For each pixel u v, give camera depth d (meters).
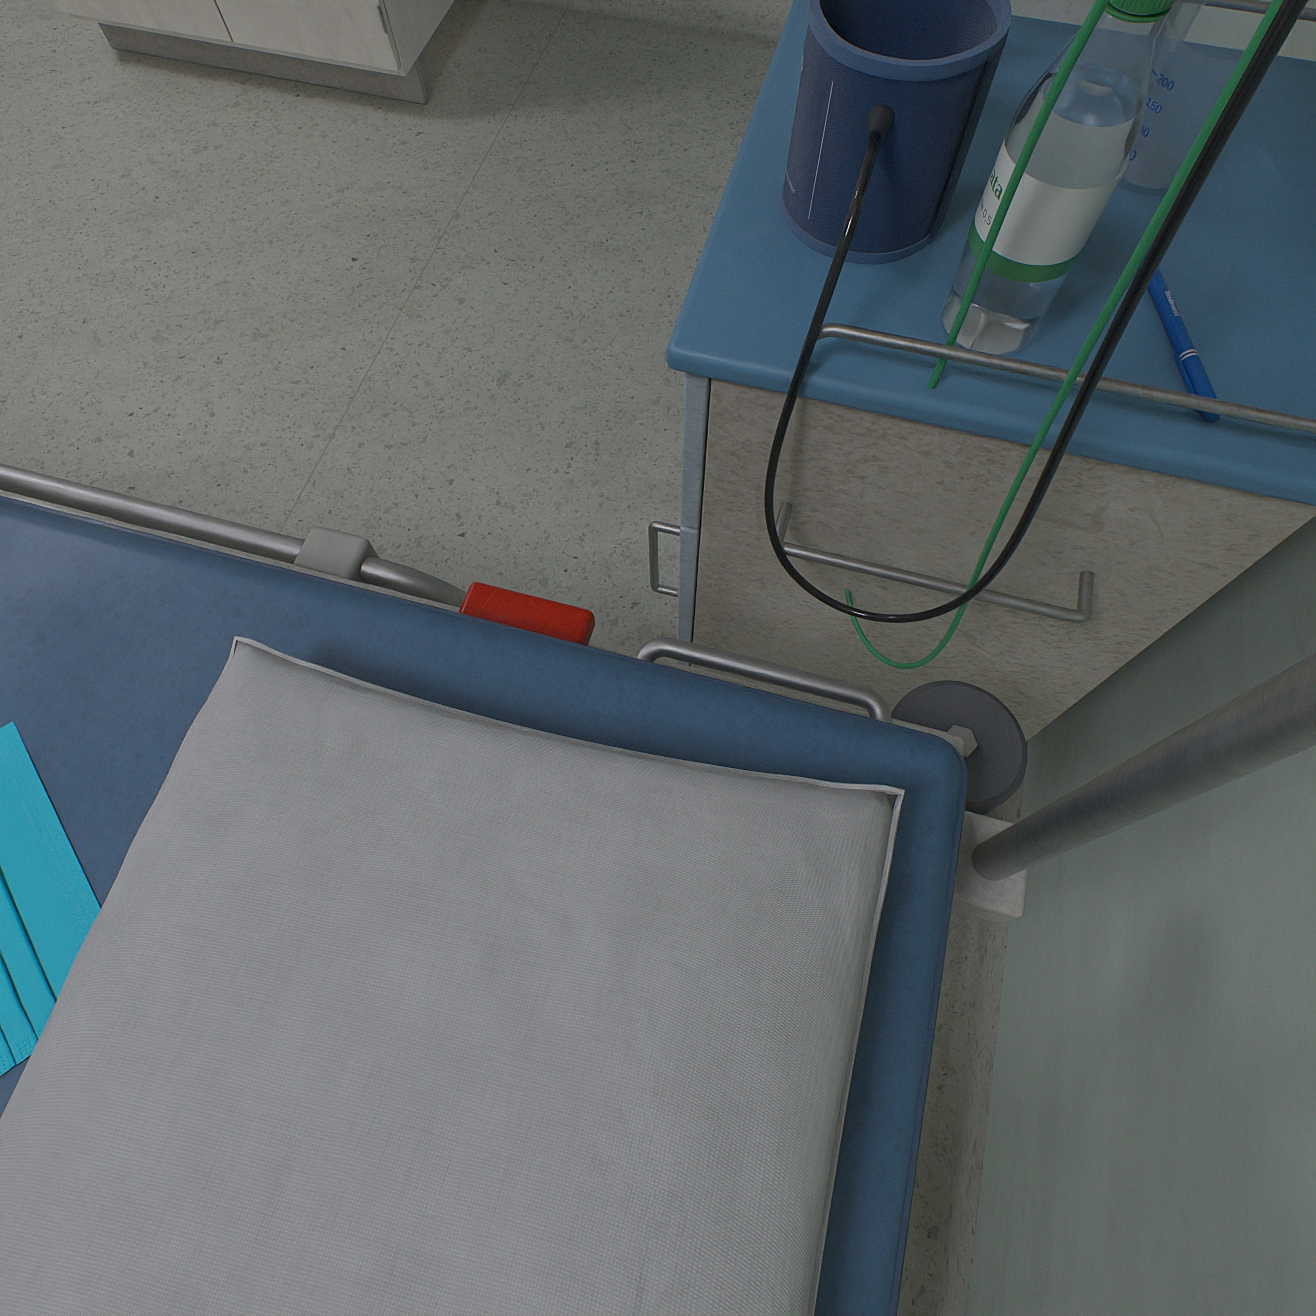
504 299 1.719
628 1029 0.302
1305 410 0.520
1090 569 0.640
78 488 0.672
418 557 1.468
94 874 0.435
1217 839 0.698
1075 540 0.614
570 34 2.087
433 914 0.324
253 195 1.854
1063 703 0.846
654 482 1.529
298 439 1.576
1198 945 0.688
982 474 0.579
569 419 1.591
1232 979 0.635
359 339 1.678
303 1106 0.296
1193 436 0.512
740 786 0.372
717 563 0.787
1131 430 0.515
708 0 2.043
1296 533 0.697
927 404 0.527
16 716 0.472
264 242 1.793
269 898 0.331
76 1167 0.296
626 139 1.921
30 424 1.596
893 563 0.706
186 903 0.334
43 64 2.054
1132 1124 0.716
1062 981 0.913
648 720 0.468
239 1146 0.291
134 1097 0.301
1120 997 0.787
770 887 0.343
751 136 0.631
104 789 0.454
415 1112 0.292
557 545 1.476
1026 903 1.068
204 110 1.977
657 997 0.309
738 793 0.367
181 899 0.336
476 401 1.610
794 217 0.579
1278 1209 0.534
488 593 0.562
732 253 0.580
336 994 0.312
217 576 0.508
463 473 1.541
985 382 0.531
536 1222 0.276
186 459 1.559
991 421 0.523
